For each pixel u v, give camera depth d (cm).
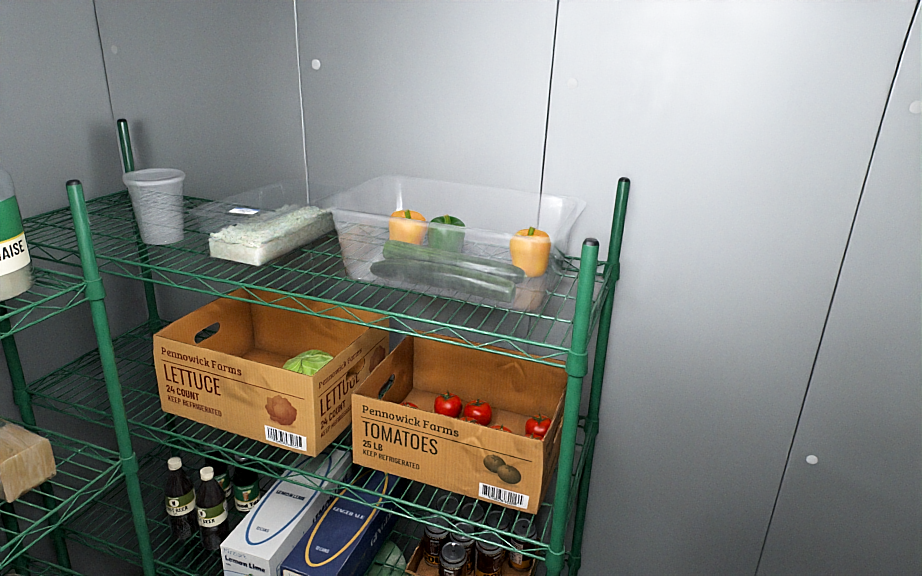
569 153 132.1
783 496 142.1
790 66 113.3
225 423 139.1
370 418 125.5
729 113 119.3
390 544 173.7
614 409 149.3
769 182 121.0
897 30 106.3
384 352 153.7
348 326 158.3
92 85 164.1
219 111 158.9
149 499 208.0
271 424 133.5
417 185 146.9
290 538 152.5
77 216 110.9
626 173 129.5
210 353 133.5
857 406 129.7
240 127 158.4
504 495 120.3
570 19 123.2
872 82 109.9
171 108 163.7
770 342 131.3
